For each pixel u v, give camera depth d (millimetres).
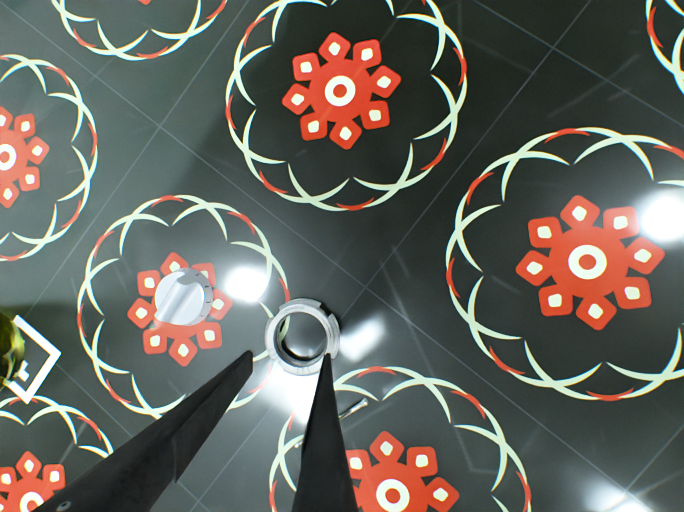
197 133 233
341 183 218
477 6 208
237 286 226
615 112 195
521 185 202
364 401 206
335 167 218
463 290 205
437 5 212
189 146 234
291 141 223
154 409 232
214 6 234
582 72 198
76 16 250
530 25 203
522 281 200
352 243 215
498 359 201
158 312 210
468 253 205
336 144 219
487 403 201
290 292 220
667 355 188
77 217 245
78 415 240
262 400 221
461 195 206
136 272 237
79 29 250
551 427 195
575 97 199
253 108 228
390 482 208
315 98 222
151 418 232
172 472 96
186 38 237
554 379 196
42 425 244
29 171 252
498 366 200
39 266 249
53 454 242
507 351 200
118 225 240
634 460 189
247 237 226
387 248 212
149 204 237
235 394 146
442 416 204
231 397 141
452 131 208
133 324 236
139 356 235
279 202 223
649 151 192
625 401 190
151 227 236
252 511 220
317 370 205
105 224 242
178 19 238
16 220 253
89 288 242
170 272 233
